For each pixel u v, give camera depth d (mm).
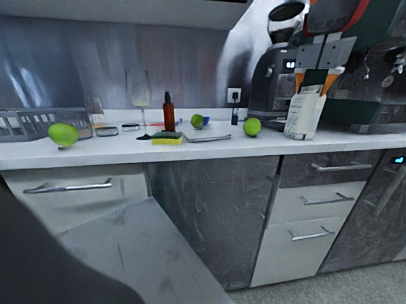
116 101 837
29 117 460
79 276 87
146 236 251
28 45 690
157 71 806
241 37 797
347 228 656
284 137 500
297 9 589
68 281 74
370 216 644
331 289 820
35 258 58
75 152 358
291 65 600
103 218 290
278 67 602
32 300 51
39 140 473
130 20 684
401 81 694
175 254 221
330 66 345
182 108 903
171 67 808
